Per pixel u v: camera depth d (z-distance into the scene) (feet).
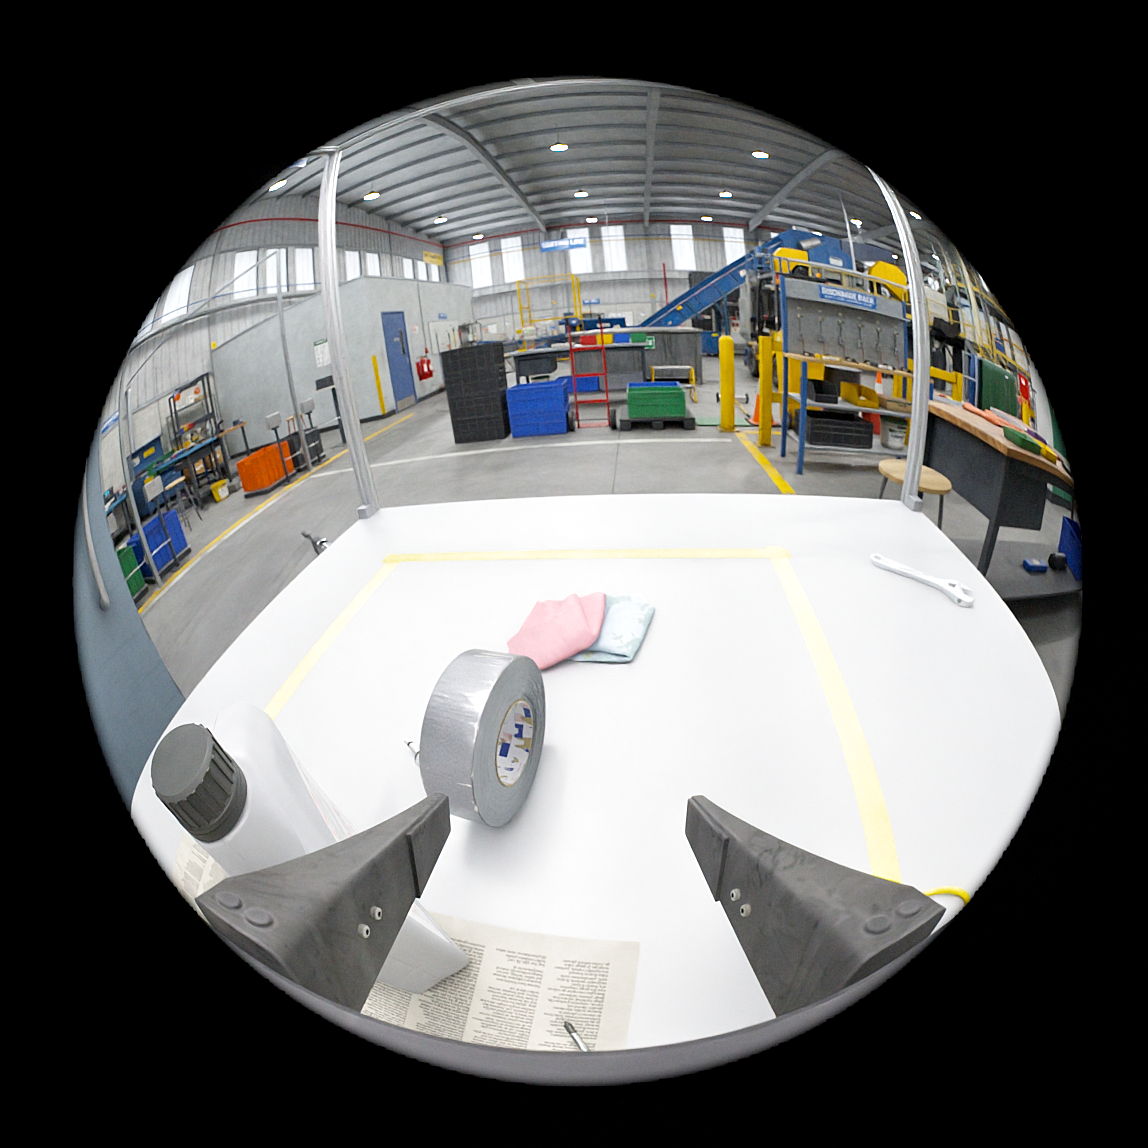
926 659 1.442
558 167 36.977
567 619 1.747
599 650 1.716
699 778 1.217
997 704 1.126
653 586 2.110
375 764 1.335
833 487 9.734
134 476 17.391
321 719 1.513
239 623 6.920
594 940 0.825
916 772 1.040
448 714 0.950
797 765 1.191
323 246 2.200
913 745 1.130
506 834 1.114
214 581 8.665
